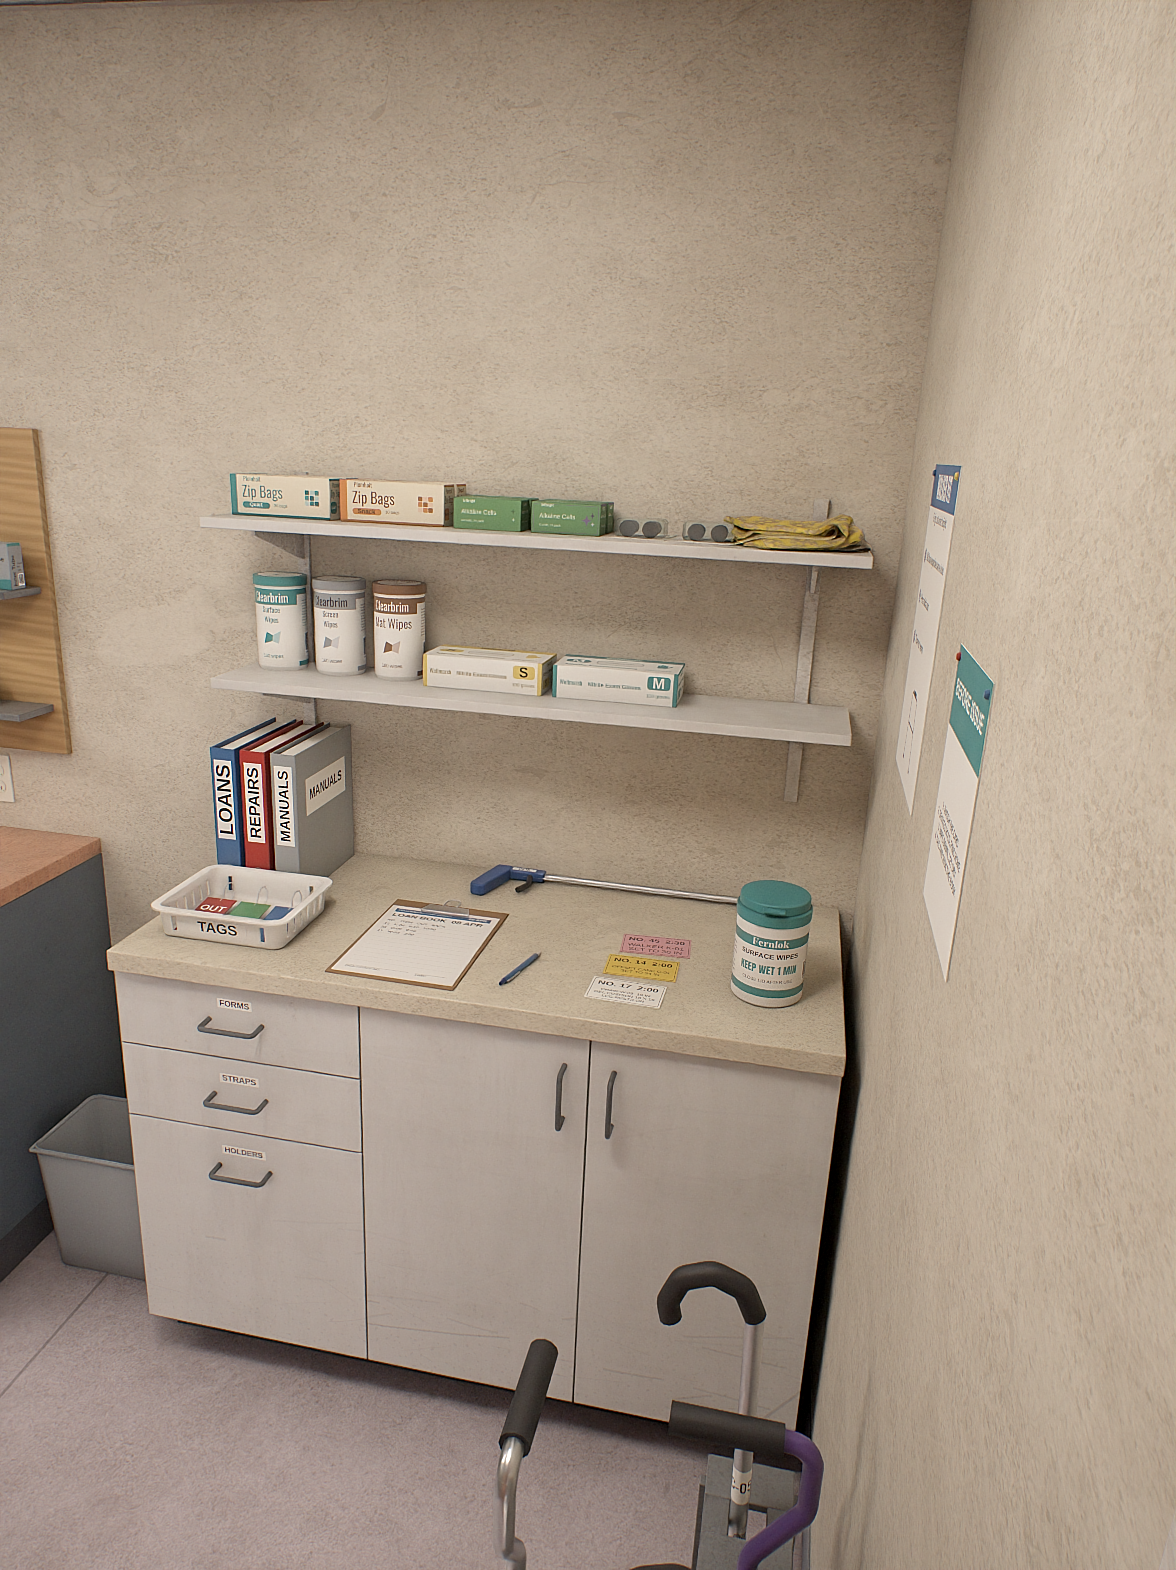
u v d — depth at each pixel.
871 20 1.714
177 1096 1.924
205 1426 1.978
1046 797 0.678
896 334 1.837
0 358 2.179
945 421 1.442
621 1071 1.723
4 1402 2.008
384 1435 1.976
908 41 1.712
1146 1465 0.413
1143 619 0.522
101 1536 1.772
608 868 2.234
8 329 2.157
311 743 2.108
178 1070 1.906
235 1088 1.892
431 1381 2.095
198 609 2.252
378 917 2.022
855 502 1.928
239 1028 1.852
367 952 1.870
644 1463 1.945
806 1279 1.766
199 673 2.295
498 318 1.961
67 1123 2.352
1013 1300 0.632
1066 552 0.691
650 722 1.876
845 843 2.115
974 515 1.099
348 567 2.158
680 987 1.806
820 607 1.994
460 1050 1.773
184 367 2.107
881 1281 1.203
